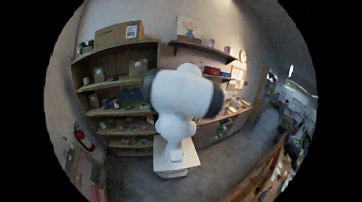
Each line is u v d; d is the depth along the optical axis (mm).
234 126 1422
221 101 153
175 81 155
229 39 865
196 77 168
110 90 738
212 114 161
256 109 1971
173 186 725
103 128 673
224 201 269
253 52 1107
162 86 157
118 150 997
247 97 1803
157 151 590
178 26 618
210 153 1319
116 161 855
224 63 1057
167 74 164
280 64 2195
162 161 512
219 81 1196
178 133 186
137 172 827
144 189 581
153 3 402
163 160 521
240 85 1412
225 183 685
